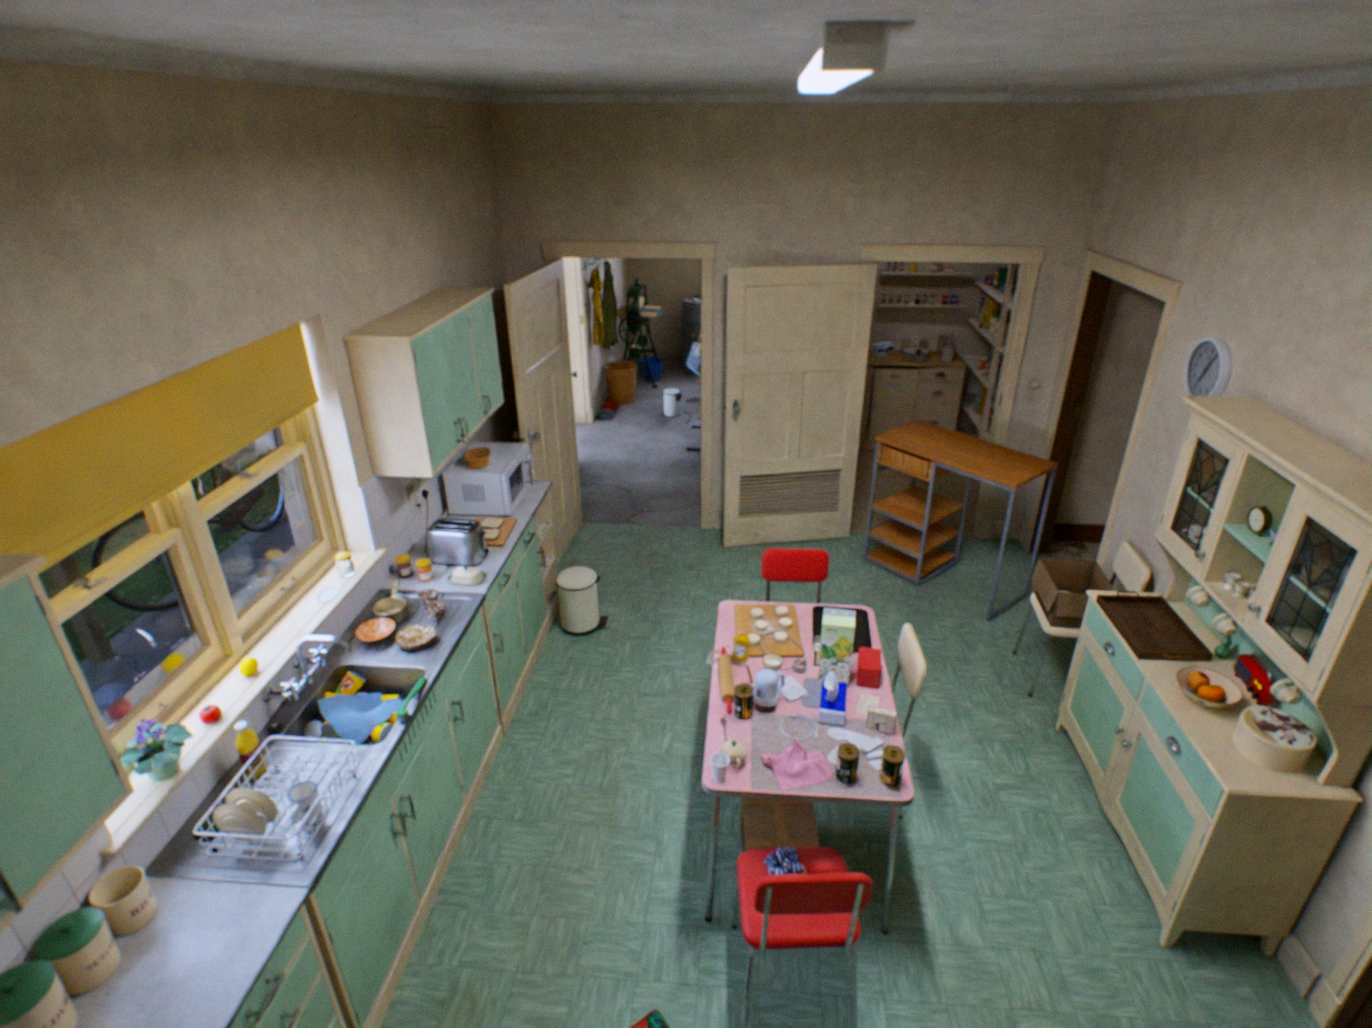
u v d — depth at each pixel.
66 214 1.933
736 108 4.759
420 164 3.925
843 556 5.679
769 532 5.798
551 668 4.497
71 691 1.668
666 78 3.480
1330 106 2.836
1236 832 2.670
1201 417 3.132
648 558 5.648
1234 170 3.400
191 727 2.523
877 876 3.251
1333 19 1.567
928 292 7.340
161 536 2.526
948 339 7.523
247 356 2.765
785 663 3.359
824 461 5.610
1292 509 2.596
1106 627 3.504
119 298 2.102
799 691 3.163
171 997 1.920
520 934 3.014
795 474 5.829
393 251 3.667
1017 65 2.727
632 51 2.251
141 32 1.819
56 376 1.921
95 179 2.014
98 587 2.255
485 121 4.821
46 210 1.879
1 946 1.820
